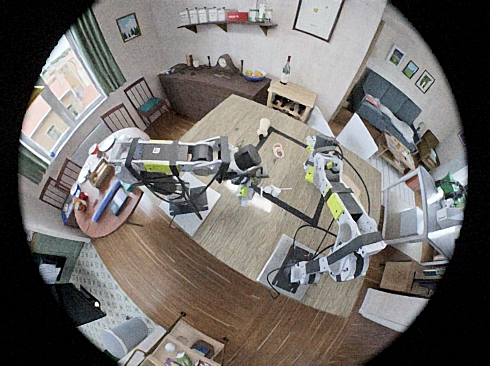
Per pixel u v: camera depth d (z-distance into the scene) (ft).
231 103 3.379
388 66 4.839
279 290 1.522
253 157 1.096
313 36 2.319
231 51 3.946
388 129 6.522
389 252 3.693
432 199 1.999
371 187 2.309
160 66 5.486
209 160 1.019
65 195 3.274
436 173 4.514
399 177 5.562
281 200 2.215
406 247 3.038
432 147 5.075
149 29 3.513
